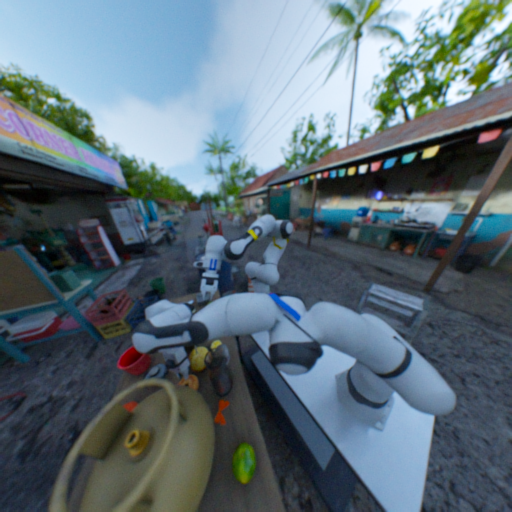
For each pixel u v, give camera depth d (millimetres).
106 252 4125
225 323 311
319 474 689
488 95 2860
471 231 2728
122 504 162
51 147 2097
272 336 309
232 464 321
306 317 319
